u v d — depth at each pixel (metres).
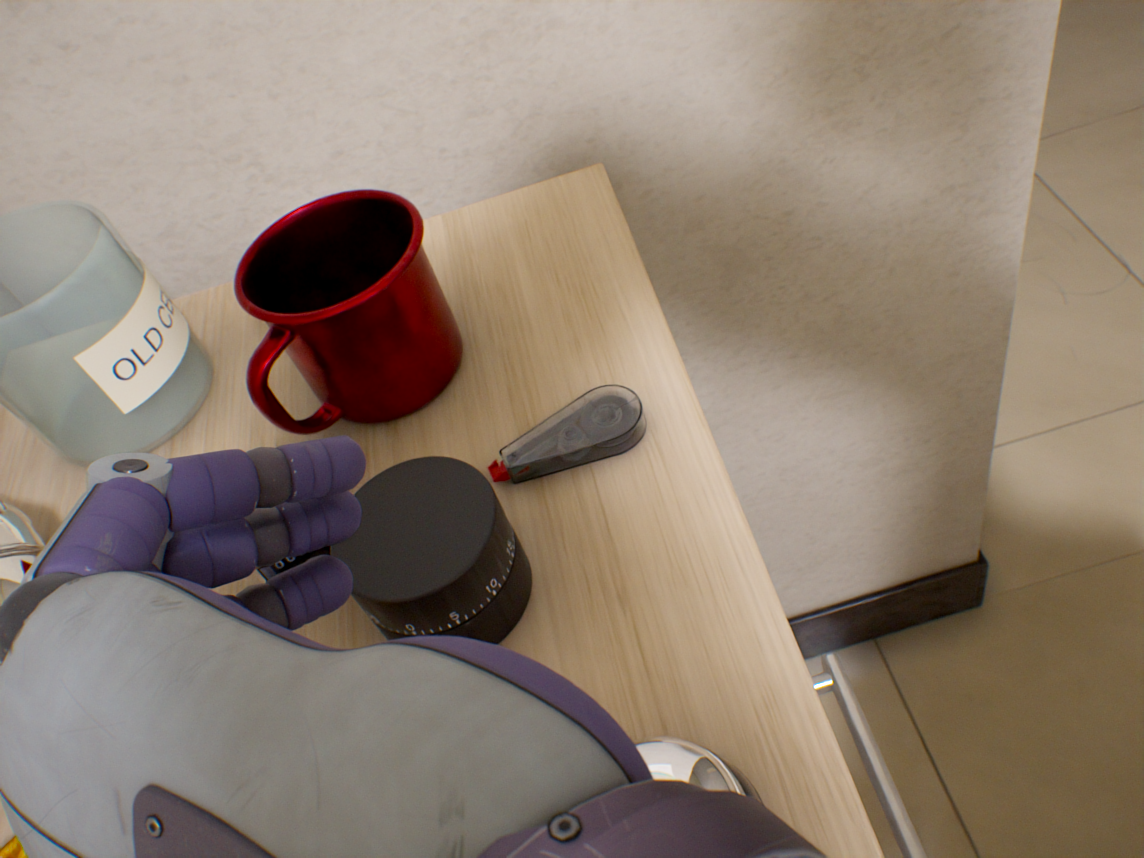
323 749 0.123
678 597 0.369
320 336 0.417
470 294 0.516
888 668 1.176
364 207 0.461
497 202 0.566
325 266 0.480
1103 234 1.557
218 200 0.603
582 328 0.479
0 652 0.160
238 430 0.487
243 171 0.593
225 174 0.592
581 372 0.459
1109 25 1.911
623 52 0.589
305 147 0.590
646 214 0.679
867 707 1.150
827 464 0.936
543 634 0.372
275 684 0.135
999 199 0.738
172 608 0.149
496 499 0.357
